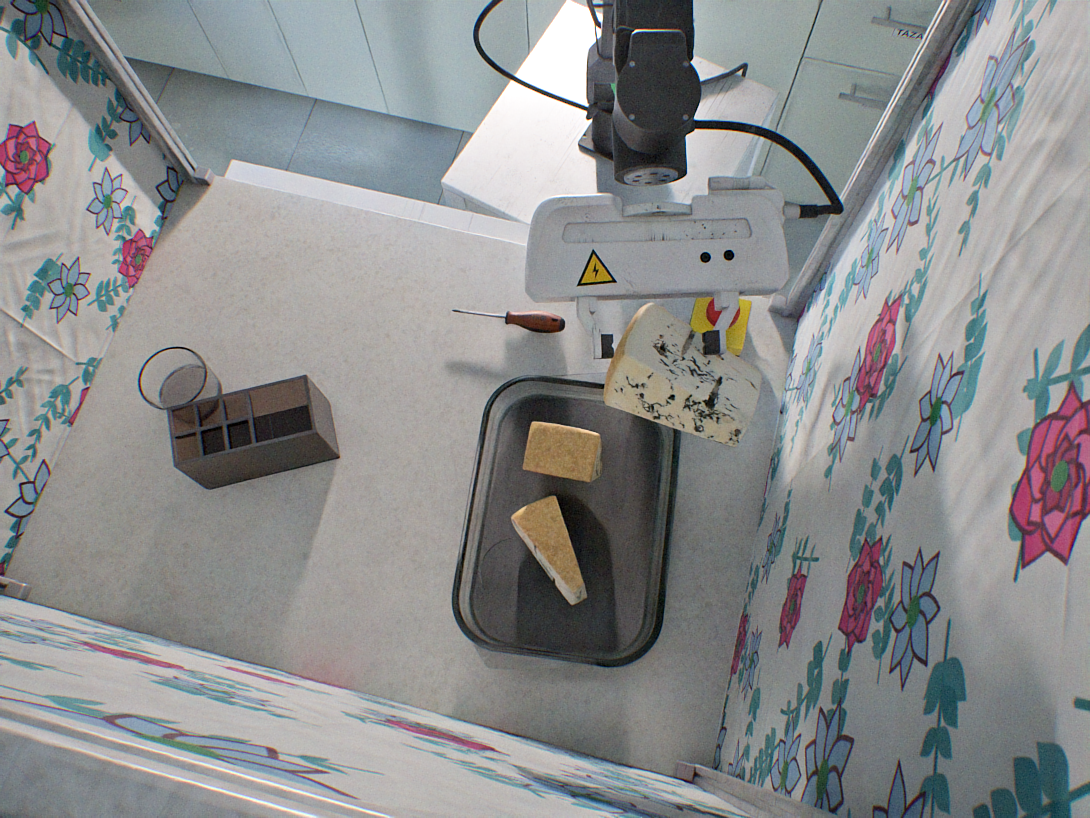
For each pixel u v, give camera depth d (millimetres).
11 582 1036
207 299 1171
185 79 2355
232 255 1191
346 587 1049
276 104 2327
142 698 340
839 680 584
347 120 2310
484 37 1898
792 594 788
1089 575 314
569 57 1358
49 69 936
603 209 661
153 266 1187
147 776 84
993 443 426
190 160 1198
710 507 1076
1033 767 321
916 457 537
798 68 1755
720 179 688
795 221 2205
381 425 1113
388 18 1920
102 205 1072
